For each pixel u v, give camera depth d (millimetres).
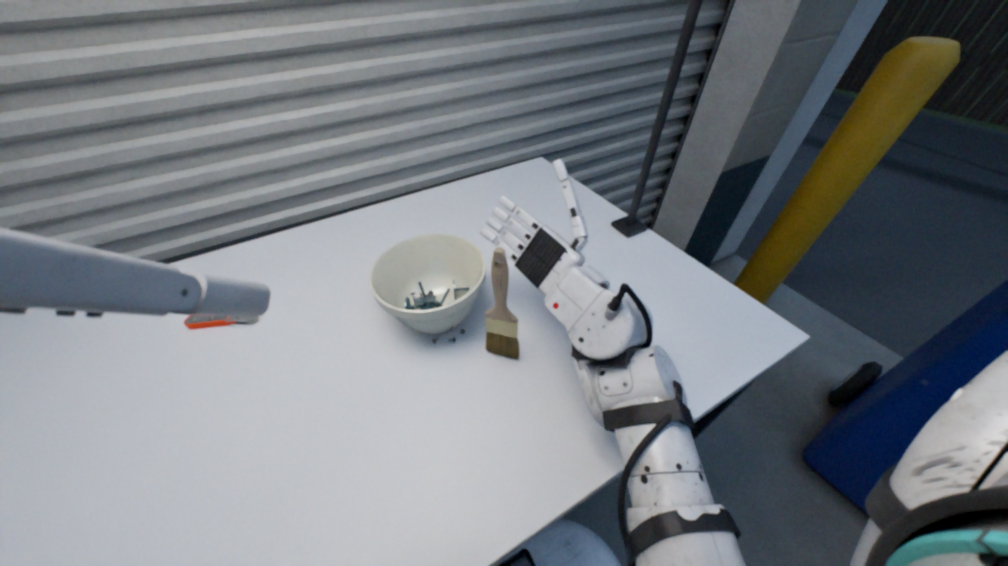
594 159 1261
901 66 911
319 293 681
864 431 900
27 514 423
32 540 404
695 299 639
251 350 588
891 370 1050
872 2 1078
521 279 692
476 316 626
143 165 694
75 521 416
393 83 813
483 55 856
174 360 579
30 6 513
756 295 1499
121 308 74
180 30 606
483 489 427
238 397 526
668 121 1340
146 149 671
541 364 551
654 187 1569
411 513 411
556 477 434
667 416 341
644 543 307
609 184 1387
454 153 983
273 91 707
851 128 1040
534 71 949
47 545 400
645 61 1100
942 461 120
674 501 310
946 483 118
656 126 633
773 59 1031
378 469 447
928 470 123
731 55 1126
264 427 492
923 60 881
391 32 739
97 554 392
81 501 431
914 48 892
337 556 384
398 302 608
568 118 1096
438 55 811
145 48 592
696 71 1227
